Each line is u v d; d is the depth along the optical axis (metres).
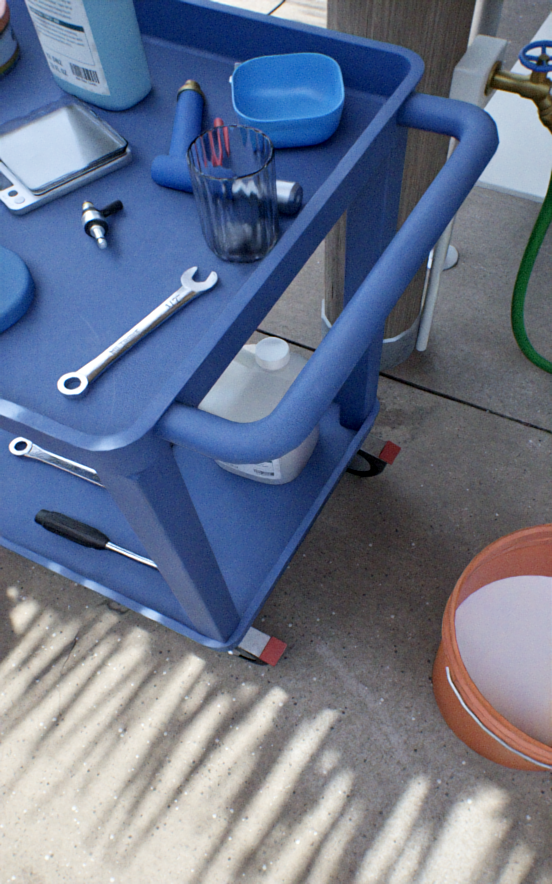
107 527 1.210
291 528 1.191
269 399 1.038
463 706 0.907
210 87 0.783
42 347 0.620
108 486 0.611
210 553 0.805
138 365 0.605
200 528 0.740
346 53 0.734
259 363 1.010
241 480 1.241
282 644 1.140
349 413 1.233
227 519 1.205
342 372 0.539
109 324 0.629
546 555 1.043
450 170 0.630
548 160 1.455
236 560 1.168
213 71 0.796
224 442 0.511
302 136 0.701
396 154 0.768
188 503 0.680
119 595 1.096
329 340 0.548
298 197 0.675
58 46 0.729
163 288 0.646
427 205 0.611
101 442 0.509
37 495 1.248
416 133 1.031
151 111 0.769
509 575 1.104
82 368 0.599
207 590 0.857
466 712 0.990
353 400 1.191
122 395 0.591
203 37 0.796
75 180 0.710
